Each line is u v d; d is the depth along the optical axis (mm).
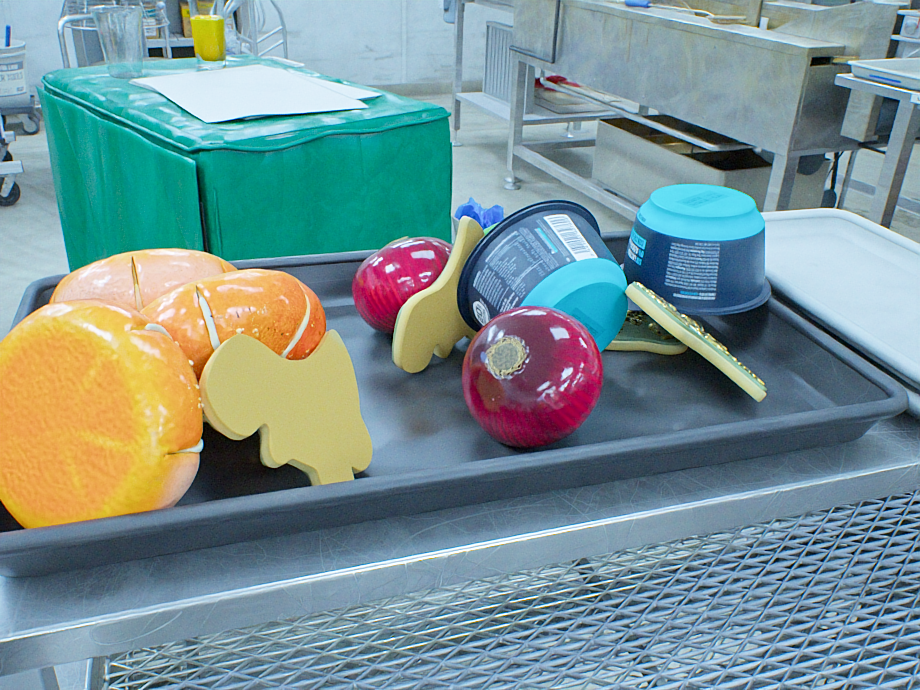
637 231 556
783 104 2418
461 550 383
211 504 350
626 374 525
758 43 2464
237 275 398
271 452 375
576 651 563
